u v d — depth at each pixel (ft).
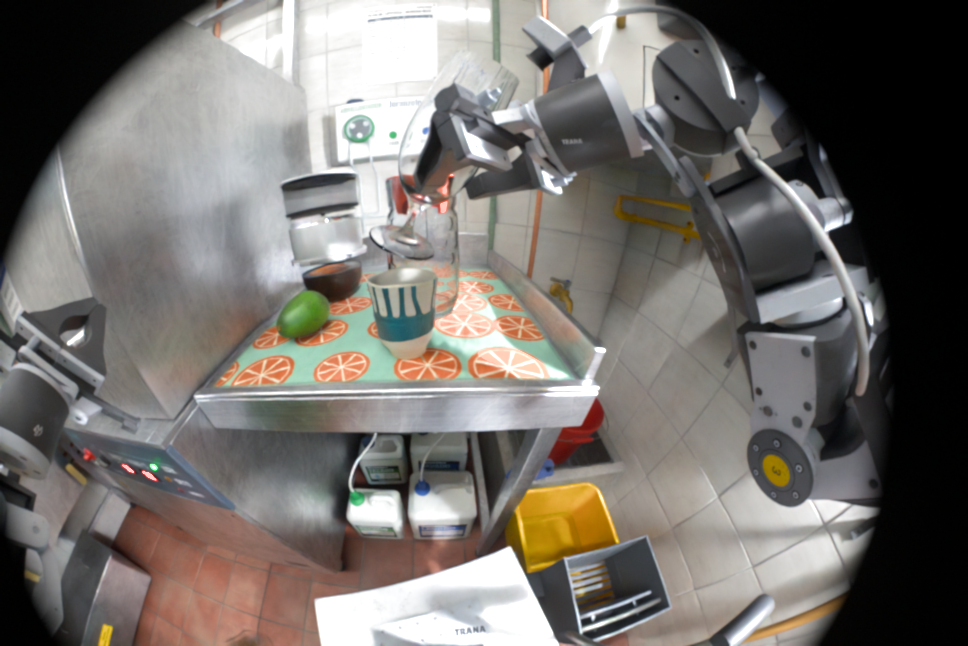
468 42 0.910
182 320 0.761
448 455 3.174
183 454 0.761
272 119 0.915
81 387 0.233
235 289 1.098
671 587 1.423
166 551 2.244
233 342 1.134
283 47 0.665
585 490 2.450
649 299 2.039
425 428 0.966
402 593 1.360
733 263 0.192
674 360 1.797
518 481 1.410
